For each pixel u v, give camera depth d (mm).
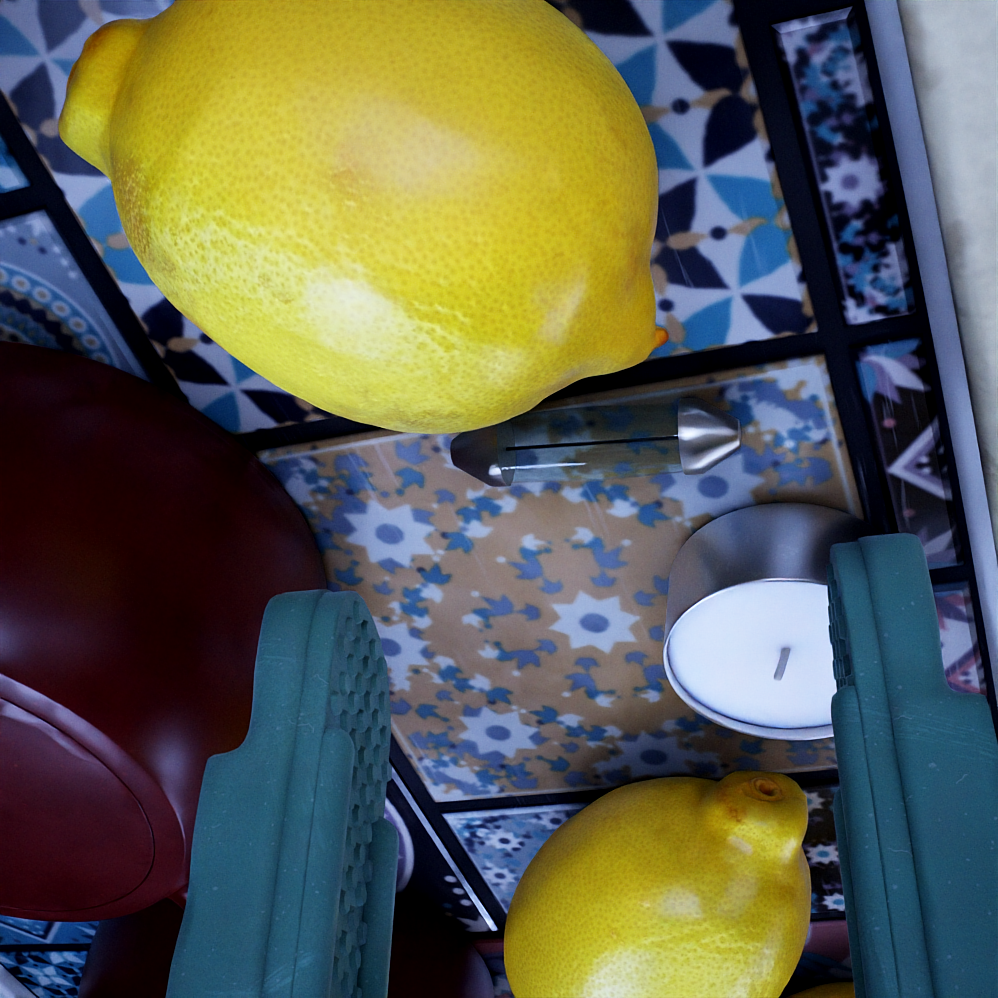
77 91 159
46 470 204
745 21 171
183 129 143
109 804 210
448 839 304
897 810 150
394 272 139
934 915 141
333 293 142
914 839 147
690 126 181
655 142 183
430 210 137
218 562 214
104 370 220
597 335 151
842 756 157
